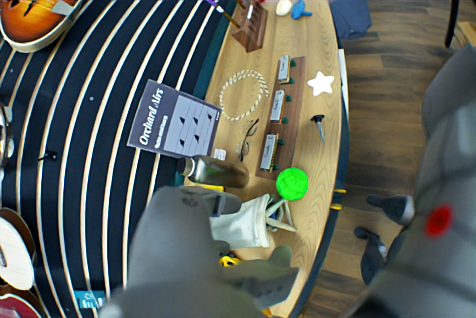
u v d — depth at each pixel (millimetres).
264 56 570
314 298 857
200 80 663
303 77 436
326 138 374
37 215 232
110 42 358
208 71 688
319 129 379
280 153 438
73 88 308
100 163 398
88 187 369
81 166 353
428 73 576
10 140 147
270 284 69
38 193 249
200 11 580
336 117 365
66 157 324
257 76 565
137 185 492
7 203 149
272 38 563
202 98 682
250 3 530
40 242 223
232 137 583
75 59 290
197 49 607
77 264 309
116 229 433
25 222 193
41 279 182
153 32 457
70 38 256
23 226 163
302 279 319
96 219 384
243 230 292
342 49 1037
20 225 152
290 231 380
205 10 597
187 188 134
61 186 311
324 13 421
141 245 51
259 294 65
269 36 577
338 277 814
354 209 900
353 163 975
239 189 515
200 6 573
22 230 152
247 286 68
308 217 360
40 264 200
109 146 416
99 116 393
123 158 453
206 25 618
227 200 166
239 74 637
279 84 486
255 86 566
